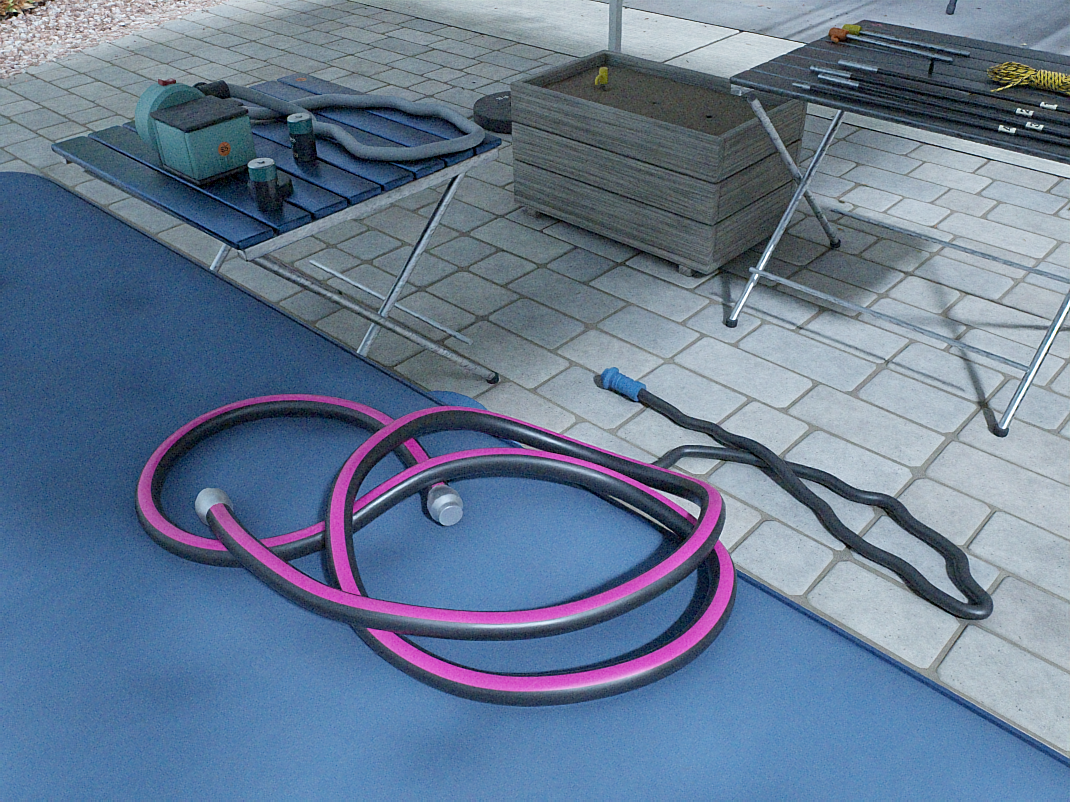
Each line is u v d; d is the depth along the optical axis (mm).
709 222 1887
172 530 634
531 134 2116
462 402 1391
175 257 1007
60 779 507
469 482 694
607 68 2105
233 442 738
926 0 3739
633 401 1638
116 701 548
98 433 750
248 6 3879
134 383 815
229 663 574
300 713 537
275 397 755
